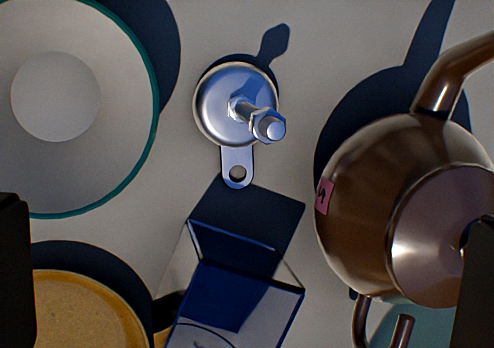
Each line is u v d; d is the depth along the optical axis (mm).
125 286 408
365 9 401
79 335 405
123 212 395
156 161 392
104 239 396
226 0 377
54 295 393
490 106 444
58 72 356
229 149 397
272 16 387
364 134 359
